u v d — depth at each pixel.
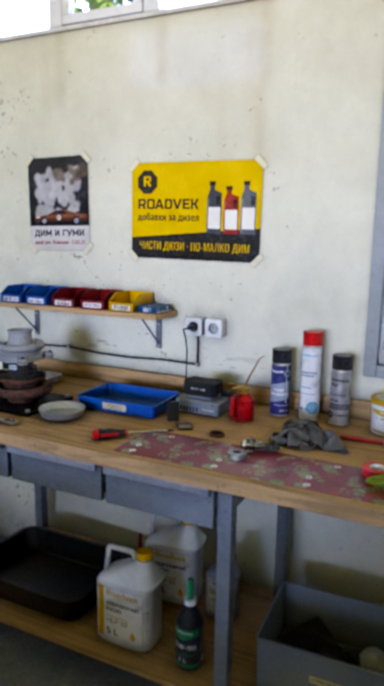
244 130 2.001
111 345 2.383
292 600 1.915
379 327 1.905
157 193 2.178
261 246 2.040
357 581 2.083
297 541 2.161
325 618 1.877
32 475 1.794
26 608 2.028
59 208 2.382
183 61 2.056
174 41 2.059
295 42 1.881
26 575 2.214
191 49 2.036
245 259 2.069
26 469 1.800
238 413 1.885
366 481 1.424
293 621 1.924
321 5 1.830
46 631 1.913
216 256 2.116
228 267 2.106
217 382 1.947
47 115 2.340
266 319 2.075
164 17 2.061
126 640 1.832
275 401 1.952
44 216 2.421
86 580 2.189
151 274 2.249
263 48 1.929
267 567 2.233
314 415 1.917
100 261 2.341
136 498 1.634
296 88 1.903
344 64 1.828
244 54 1.959
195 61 2.037
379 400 1.772
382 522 1.298
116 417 1.918
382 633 1.808
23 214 2.472
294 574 2.188
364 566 2.063
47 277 2.470
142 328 2.306
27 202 2.453
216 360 2.187
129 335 2.337
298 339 2.036
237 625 1.958
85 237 2.349
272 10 1.897
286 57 1.901
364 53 1.798
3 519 2.821
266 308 2.069
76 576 2.213
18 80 2.374
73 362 2.442
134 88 2.155
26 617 1.981
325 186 1.913
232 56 1.978
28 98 2.367
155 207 2.191
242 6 1.936
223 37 1.981
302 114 1.908
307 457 1.599
